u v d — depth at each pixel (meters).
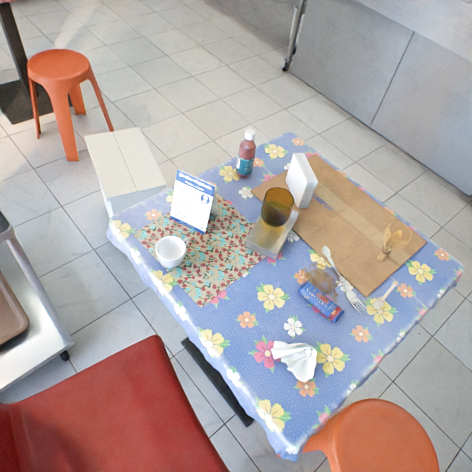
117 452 0.962
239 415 1.451
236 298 0.908
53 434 0.972
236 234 1.024
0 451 0.845
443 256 1.072
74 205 1.966
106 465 0.944
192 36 3.194
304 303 0.923
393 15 2.221
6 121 2.279
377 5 2.264
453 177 2.416
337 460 1.001
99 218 1.936
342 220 1.099
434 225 2.214
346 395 0.803
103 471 0.937
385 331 0.906
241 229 1.036
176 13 3.409
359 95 2.654
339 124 2.701
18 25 2.945
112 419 1.003
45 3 3.209
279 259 0.993
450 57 2.117
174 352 1.573
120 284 1.731
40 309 1.454
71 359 1.504
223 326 0.861
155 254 0.952
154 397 1.043
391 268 1.016
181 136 2.403
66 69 1.905
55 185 2.030
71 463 0.943
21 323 1.401
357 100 2.684
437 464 1.025
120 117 2.438
